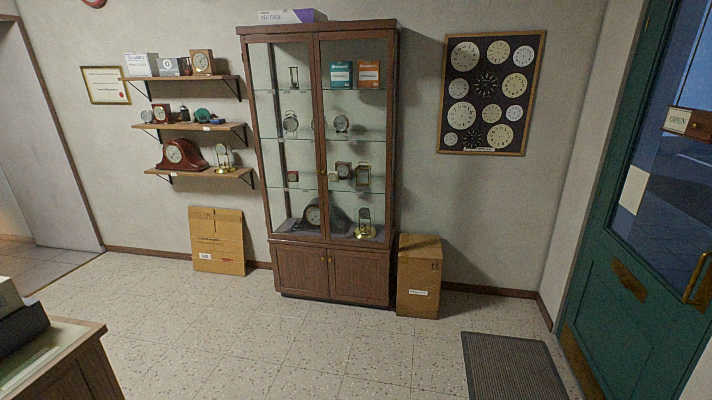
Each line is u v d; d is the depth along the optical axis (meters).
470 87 2.061
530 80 1.977
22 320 1.024
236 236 2.826
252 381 1.932
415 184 2.396
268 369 2.007
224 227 2.839
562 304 2.120
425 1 1.949
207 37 2.308
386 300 2.378
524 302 2.519
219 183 2.758
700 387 1.052
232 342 2.210
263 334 2.271
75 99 2.743
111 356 2.122
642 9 1.479
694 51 1.213
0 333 0.971
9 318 0.991
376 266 2.290
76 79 2.667
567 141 2.075
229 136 2.569
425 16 1.979
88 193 3.120
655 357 1.297
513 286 2.543
